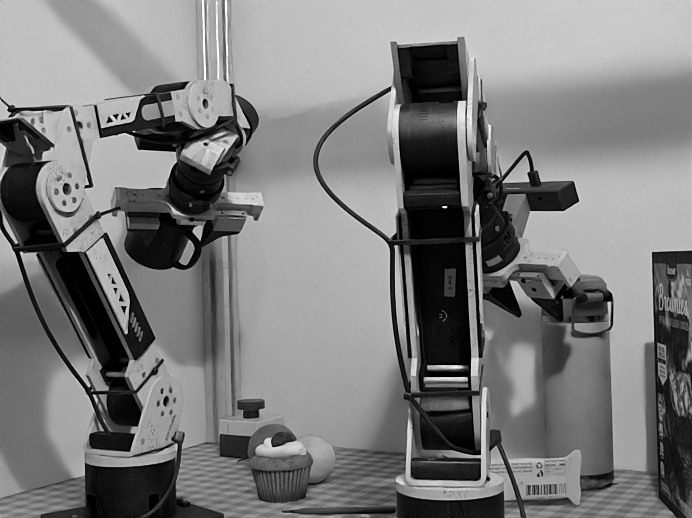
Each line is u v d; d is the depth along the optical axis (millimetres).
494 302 1235
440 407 920
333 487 1282
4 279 1280
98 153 1430
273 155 1607
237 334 1634
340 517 1130
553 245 1387
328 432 1560
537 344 1398
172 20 1579
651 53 1323
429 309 934
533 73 1400
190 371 1594
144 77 1519
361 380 1531
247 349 1632
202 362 1620
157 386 1093
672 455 1105
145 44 1523
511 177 1416
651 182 1323
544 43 1392
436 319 935
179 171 1238
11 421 1283
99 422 1108
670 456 1115
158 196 1278
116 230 1458
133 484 1059
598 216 1357
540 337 1396
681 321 1048
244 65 1633
